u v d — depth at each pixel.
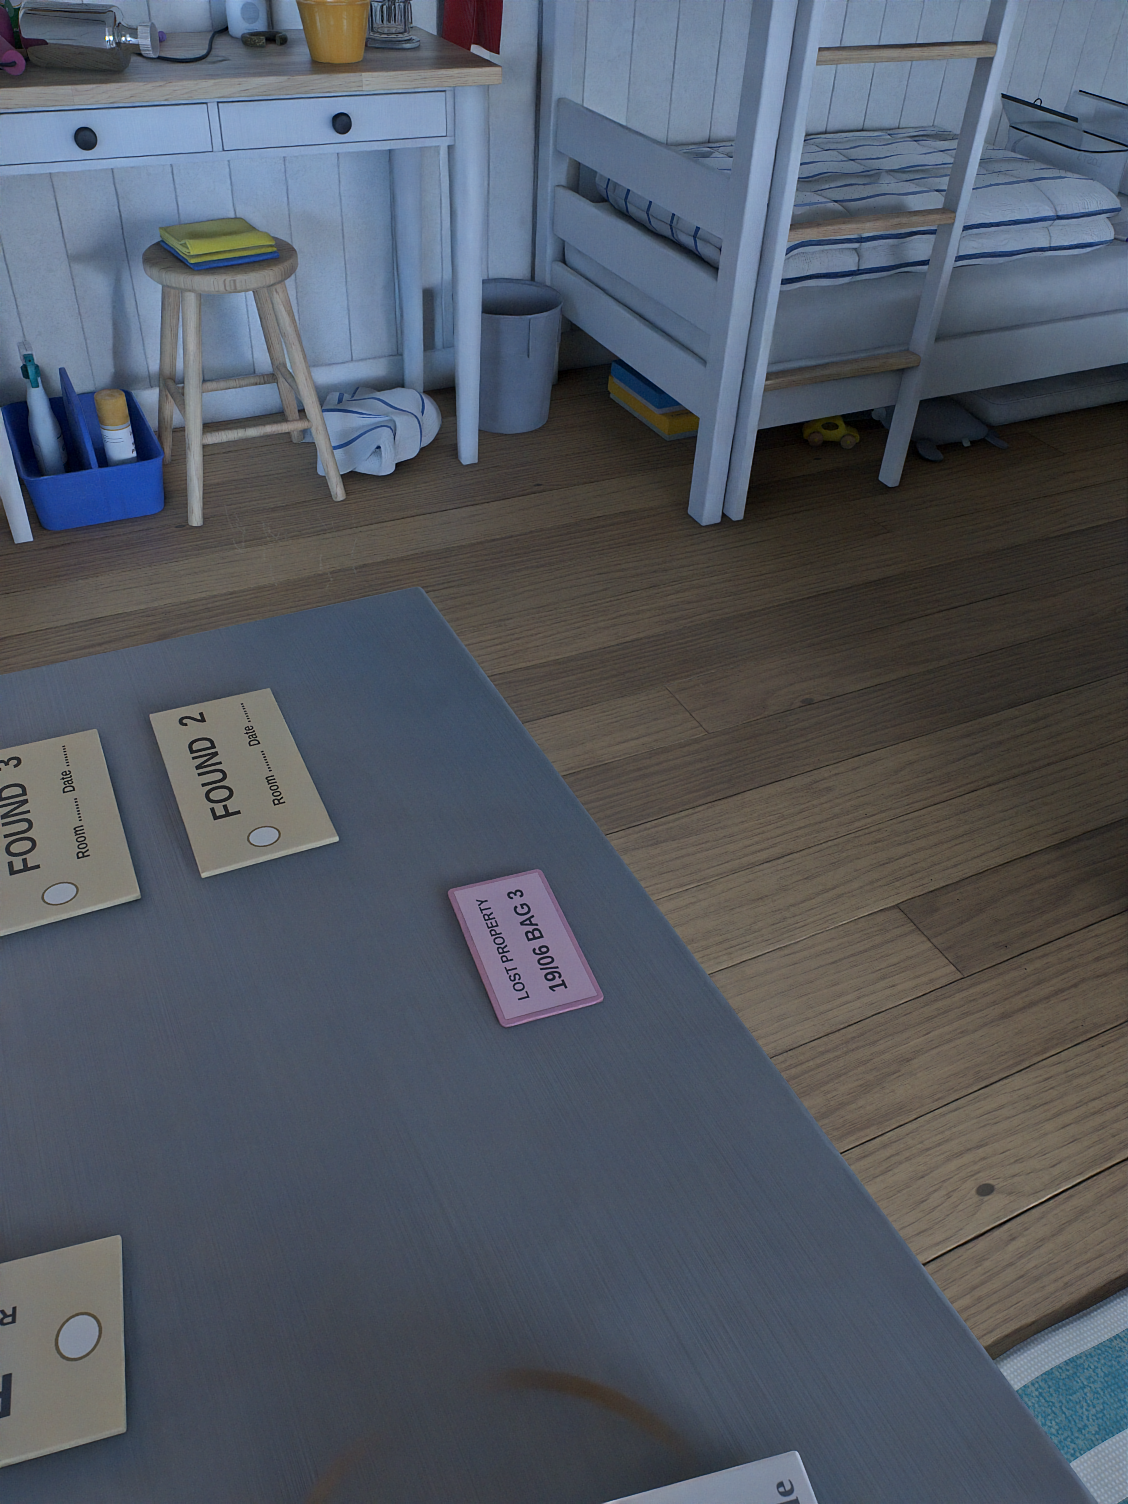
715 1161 0.328
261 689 0.485
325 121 2.013
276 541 2.247
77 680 0.484
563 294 2.670
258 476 2.449
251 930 0.385
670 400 2.627
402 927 0.389
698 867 1.621
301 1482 0.262
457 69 2.022
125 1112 0.332
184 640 0.509
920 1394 0.282
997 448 2.709
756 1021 1.423
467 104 2.086
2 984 0.364
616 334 2.500
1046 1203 1.255
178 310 2.252
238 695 0.477
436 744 0.463
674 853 1.640
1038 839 1.693
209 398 2.595
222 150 1.971
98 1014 0.357
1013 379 2.519
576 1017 0.364
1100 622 2.151
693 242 2.299
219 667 0.495
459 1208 0.314
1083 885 1.627
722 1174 0.325
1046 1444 0.275
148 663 0.495
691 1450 0.271
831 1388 0.283
